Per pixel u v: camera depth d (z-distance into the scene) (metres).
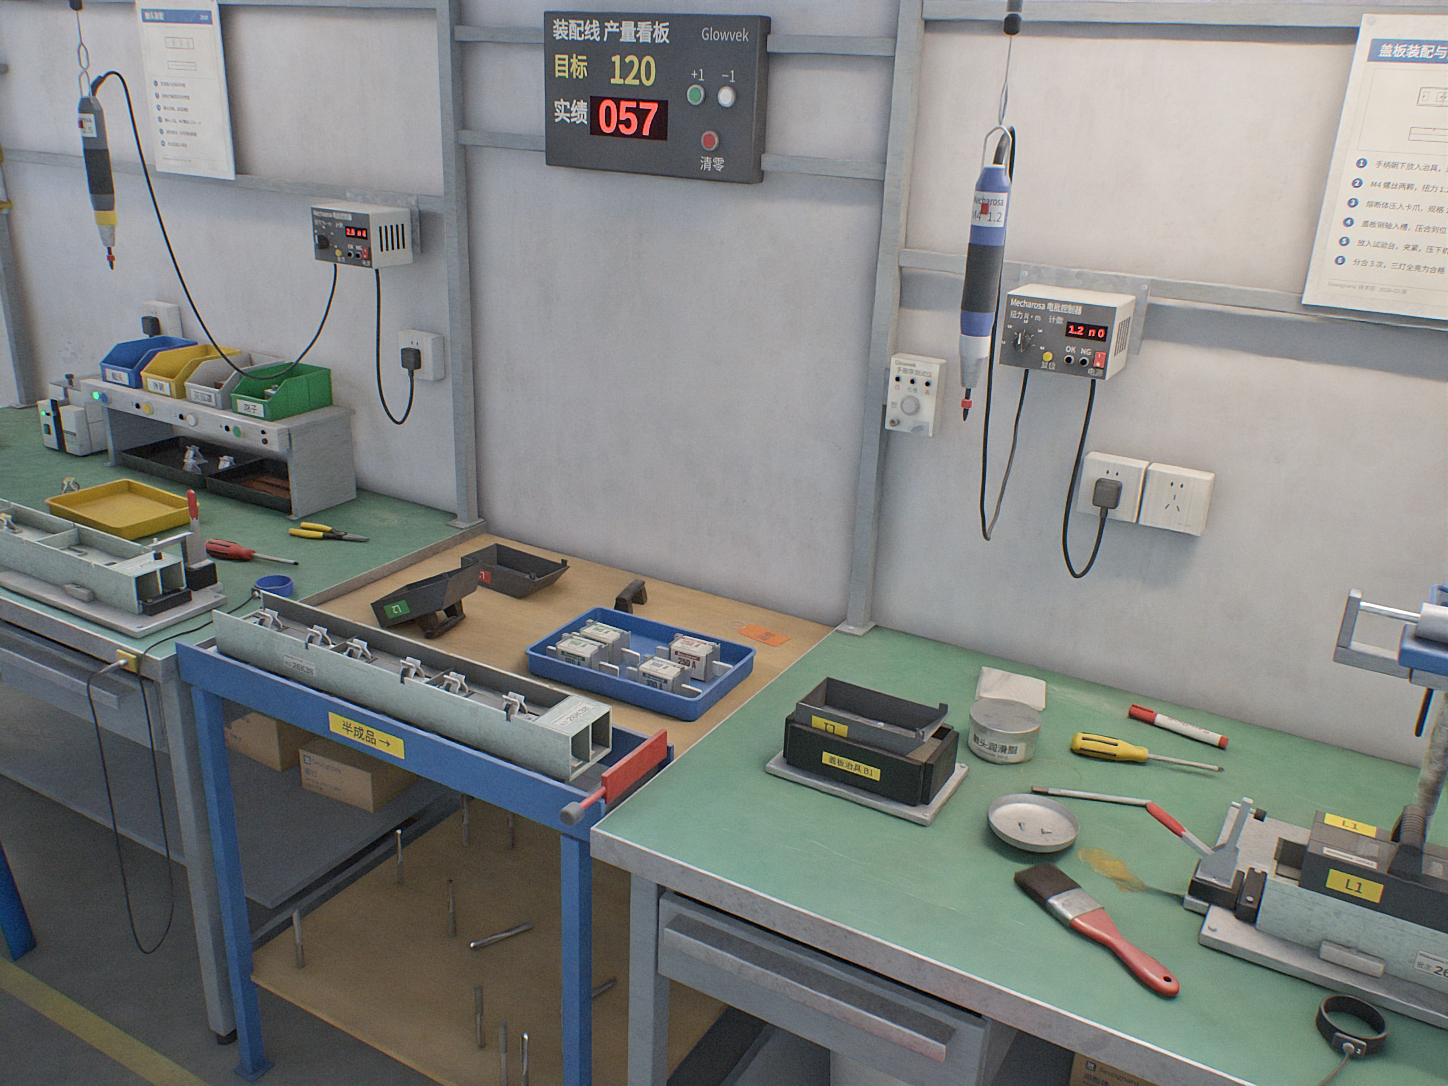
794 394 2.025
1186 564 1.785
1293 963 1.285
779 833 1.493
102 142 1.970
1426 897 1.232
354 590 2.165
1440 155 1.446
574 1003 1.633
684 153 1.926
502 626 2.052
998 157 1.273
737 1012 2.324
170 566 2.025
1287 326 1.623
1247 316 1.644
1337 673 1.724
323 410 2.472
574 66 1.979
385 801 2.559
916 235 1.840
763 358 2.034
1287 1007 1.245
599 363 2.206
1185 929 1.354
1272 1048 1.191
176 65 2.457
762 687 1.888
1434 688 1.198
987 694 1.842
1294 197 1.574
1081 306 1.607
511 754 1.612
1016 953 1.305
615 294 2.144
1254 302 1.600
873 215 1.864
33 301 3.013
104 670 1.847
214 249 2.627
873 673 1.903
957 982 1.278
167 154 2.548
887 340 1.866
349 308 2.479
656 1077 1.643
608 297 2.153
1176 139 1.623
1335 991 1.270
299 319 2.561
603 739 1.644
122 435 2.686
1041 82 1.686
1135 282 1.664
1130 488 1.757
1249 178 1.593
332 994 2.031
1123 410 1.764
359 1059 2.177
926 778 1.529
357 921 2.205
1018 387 1.831
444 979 2.075
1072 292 1.671
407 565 2.281
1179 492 1.724
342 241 2.234
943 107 1.763
